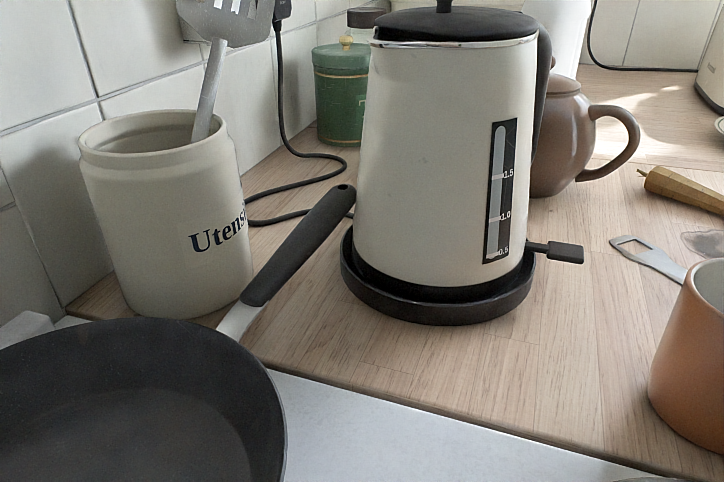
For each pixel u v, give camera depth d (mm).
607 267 471
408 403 342
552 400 338
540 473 290
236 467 281
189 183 354
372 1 1018
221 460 285
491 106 334
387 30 364
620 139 759
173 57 499
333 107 714
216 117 404
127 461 285
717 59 878
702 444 301
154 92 483
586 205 577
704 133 776
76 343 321
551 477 288
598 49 1163
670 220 545
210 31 416
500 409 332
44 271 402
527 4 676
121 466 283
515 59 329
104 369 327
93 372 325
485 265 389
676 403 305
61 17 379
